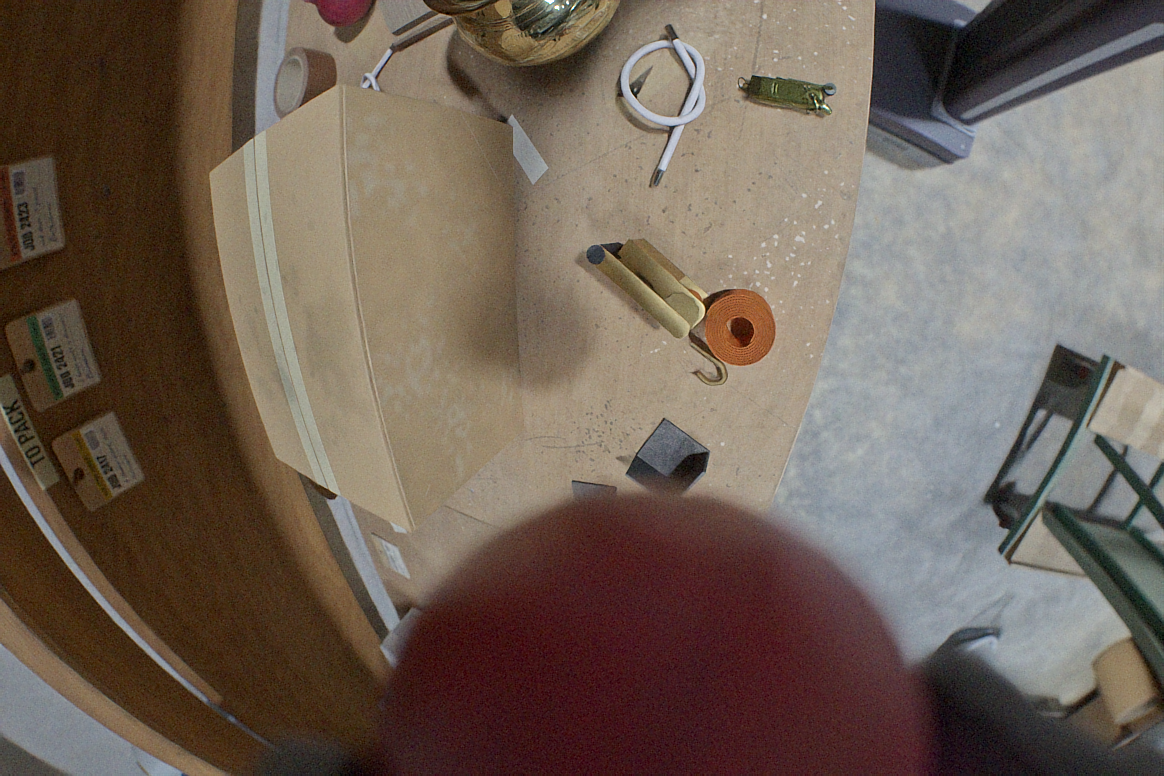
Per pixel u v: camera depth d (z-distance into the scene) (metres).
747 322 0.326
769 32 0.209
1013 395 0.859
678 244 0.320
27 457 0.167
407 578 0.830
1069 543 0.586
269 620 0.564
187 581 0.401
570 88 0.287
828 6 0.179
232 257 0.267
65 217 0.168
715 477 0.405
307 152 0.184
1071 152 0.482
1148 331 0.507
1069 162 0.500
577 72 0.278
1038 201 0.607
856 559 1.338
